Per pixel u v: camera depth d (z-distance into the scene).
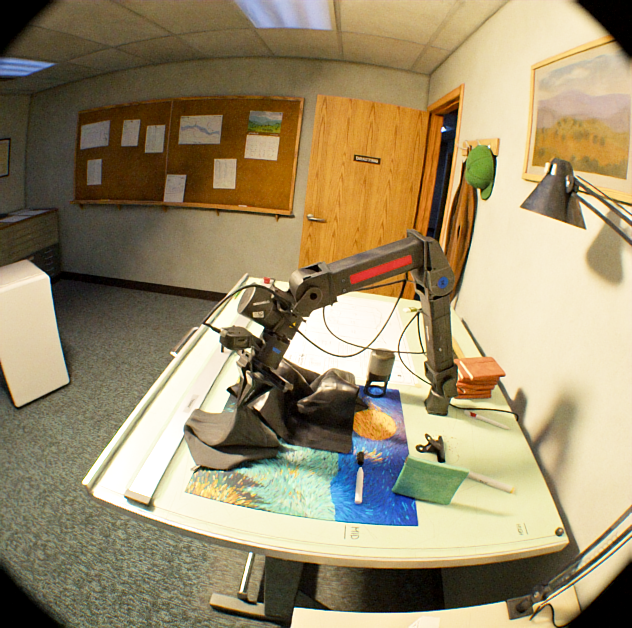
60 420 1.760
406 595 1.125
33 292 1.682
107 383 2.196
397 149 2.790
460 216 1.566
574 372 0.714
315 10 1.571
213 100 2.881
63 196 3.361
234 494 0.577
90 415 1.876
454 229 1.678
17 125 2.823
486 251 1.411
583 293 0.716
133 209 3.369
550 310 0.873
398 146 2.779
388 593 1.139
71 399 1.957
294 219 3.282
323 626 0.424
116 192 3.293
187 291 3.660
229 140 3.027
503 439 0.768
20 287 1.591
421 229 3.072
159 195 3.278
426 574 1.223
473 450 0.733
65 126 3.028
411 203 2.956
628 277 0.540
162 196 3.280
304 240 3.176
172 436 0.674
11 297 1.547
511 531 0.512
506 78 1.139
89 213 3.421
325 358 1.056
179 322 3.156
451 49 1.844
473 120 1.596
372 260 0.635
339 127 2.768
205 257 3.503
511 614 0.402
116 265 3.631
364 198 2.984
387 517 0.560
